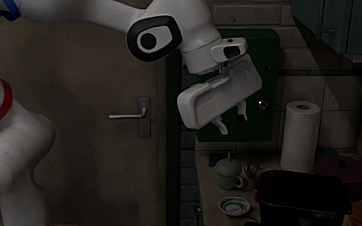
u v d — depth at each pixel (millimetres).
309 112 1600
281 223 1041
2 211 1128
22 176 1042
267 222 1054
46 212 1164
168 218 1894
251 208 1493
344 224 1417
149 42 966
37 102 1793
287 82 1705
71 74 1758
